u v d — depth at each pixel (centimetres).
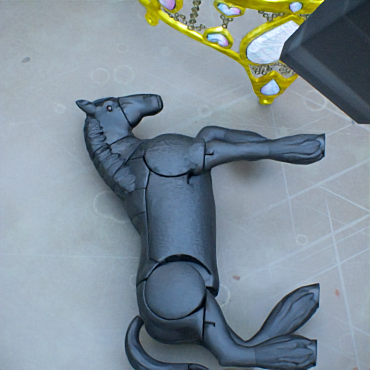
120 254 44.0
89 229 44.3
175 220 41.3
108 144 44.0
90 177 45.4
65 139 46.1
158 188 42.0
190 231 41.2
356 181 46.7
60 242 43.9
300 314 41.5
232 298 43.6
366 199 46.3
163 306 39.8
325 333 43.3
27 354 41.6
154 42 48.8
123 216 44.8
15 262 43.3
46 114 46.6
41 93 47.0
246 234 45.0
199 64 48.5
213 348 38.9
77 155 45.8
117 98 44.8
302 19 42.4
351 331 43.5
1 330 42.0
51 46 48.2
